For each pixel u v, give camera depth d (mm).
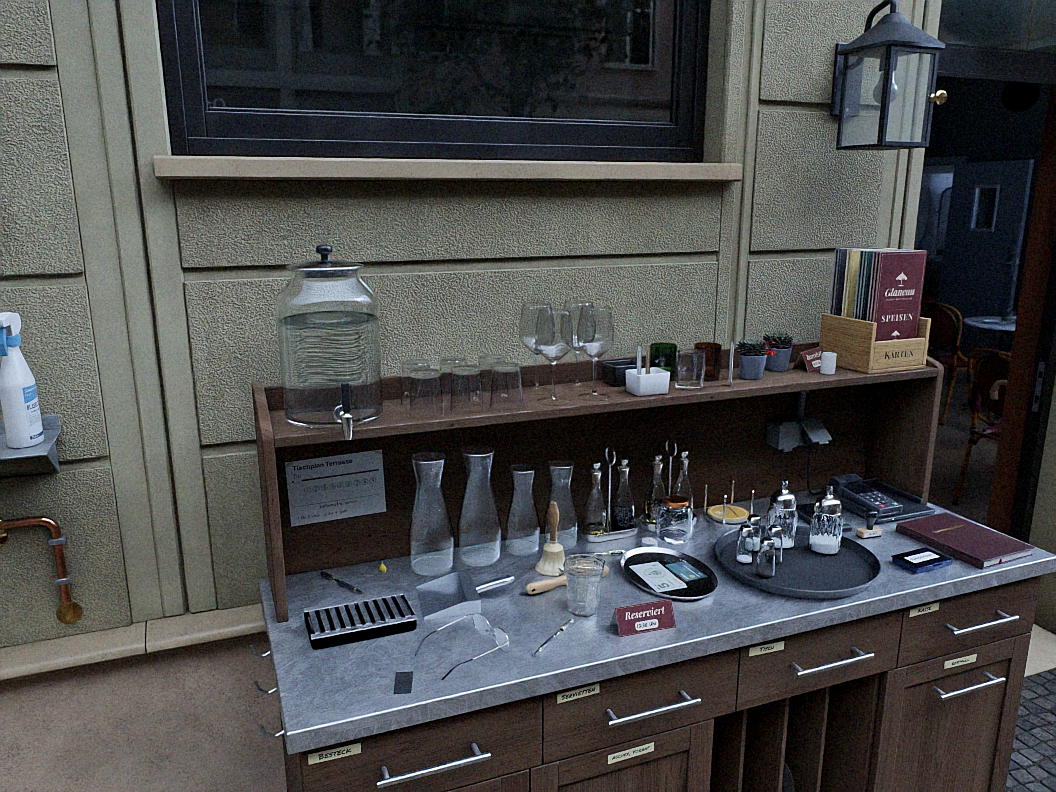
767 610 1653
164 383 1713
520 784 1494
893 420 2269
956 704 1924
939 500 4725
